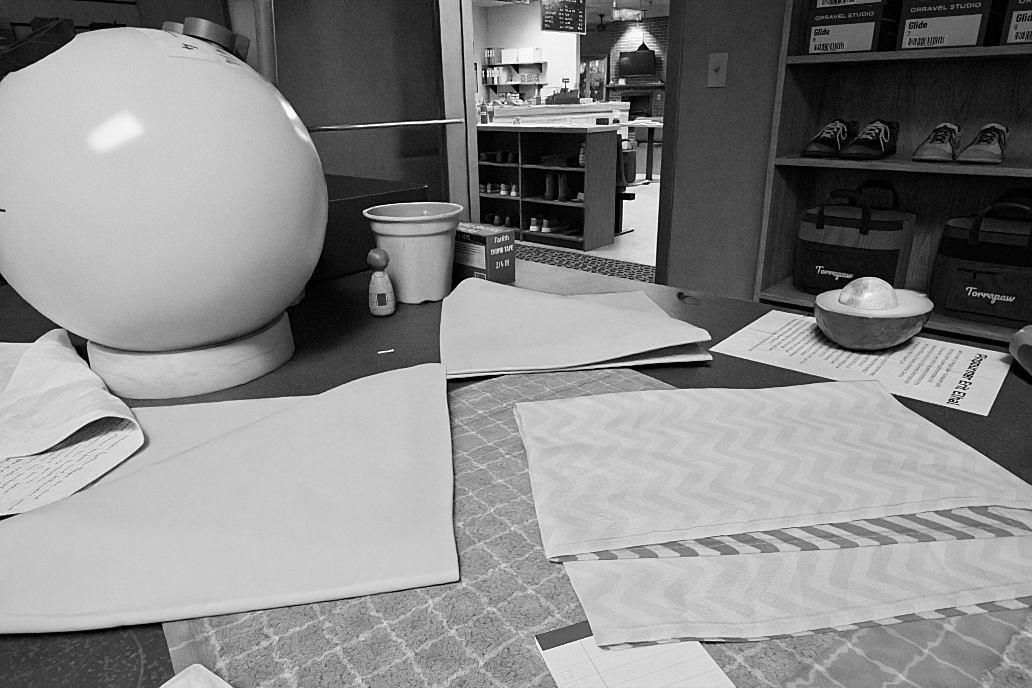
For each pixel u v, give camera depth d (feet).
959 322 6.076
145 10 7.626
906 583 0.844
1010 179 6.371
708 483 1.057
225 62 1.376
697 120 8.256
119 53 1.254
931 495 1.010
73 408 1.337
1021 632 0.774
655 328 1.566
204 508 0.924
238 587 0.838
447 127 10.507
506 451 1.190
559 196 16.910
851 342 1.593
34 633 0.824
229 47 1.465
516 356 1.547
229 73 1.356
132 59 1.252
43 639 0.814
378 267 1.922
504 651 0.764
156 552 0.857
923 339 1.713
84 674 0.763
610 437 1.203
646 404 1.304
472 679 0.729
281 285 1.470
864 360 1.589
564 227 17.891
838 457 1.122
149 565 0.846
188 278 1.296
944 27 5.506
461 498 1.054
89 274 1.243
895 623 0.788
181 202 1.237
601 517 0.978
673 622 0.770
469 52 10.741
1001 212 6.487
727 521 0.963
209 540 0.884
